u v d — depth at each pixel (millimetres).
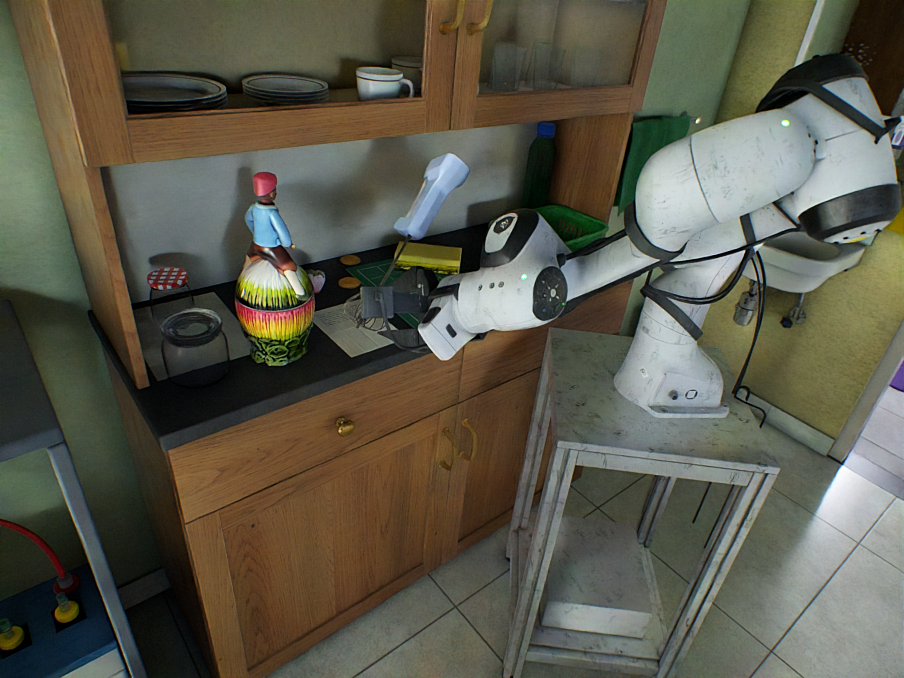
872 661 1605
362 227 1444
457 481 1486
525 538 1656
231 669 1256
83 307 1137
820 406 2271
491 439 1513
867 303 2050
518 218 815
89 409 1237
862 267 2031
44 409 789
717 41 2051
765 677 1540
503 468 1623
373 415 1171
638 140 1893
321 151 1284
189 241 1192
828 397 2239
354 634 1534
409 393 1210
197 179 1146
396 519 1406
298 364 1059
